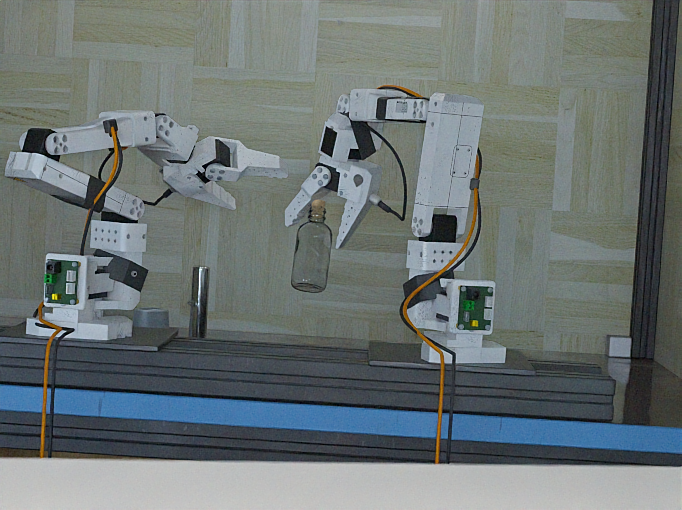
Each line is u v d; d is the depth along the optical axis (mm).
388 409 1514
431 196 1580
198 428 1528
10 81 2102
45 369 1462
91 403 1518
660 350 2036
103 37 2096
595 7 2083
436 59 2090
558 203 2098
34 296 2117
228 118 2099
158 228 2109
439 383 1523
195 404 1516
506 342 2109
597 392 1521
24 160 1509
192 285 1800
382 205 1724
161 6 2093
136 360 1527
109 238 1595
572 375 1533
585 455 1523
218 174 1667
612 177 2095
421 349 1544
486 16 2086
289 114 2098
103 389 1528
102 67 2098
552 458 1524
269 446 1536
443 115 1566
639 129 2091
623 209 2097
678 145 2001
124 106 2101
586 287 2103
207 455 1529
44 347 1528
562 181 2096
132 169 2105
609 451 1522
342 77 2094
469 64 2090
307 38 2092
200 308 1791
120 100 2100
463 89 2092
